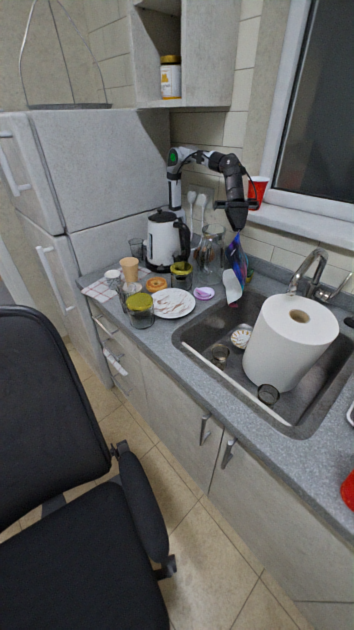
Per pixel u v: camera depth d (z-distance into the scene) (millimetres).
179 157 909
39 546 699
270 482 581
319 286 794
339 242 744
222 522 1086
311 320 653
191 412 764
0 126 776
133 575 641
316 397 753
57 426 651
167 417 988
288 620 874
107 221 1016
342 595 563
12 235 1354
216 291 929
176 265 906
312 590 676
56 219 879
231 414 553
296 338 607
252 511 749
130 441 1361
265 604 904
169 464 1268
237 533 974
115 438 1375
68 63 1176
